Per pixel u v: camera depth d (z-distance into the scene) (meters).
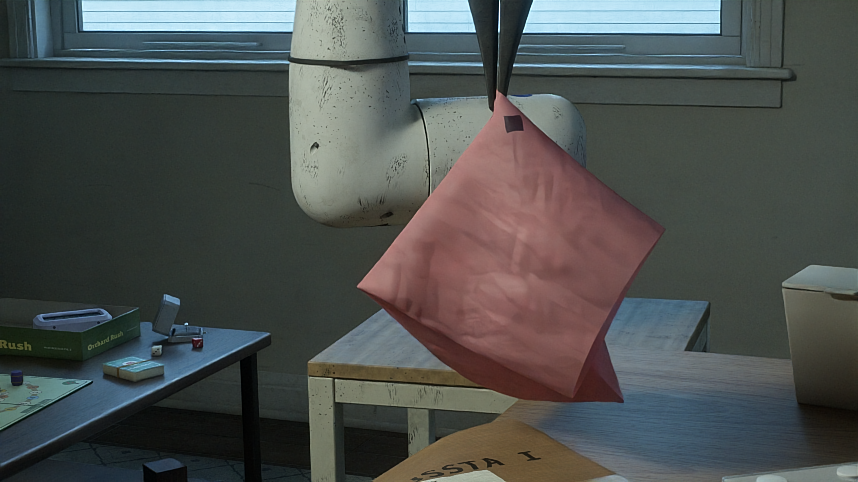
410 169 1.544
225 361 2.675
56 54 3.931
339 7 1.509
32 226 3.973
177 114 3.753
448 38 3.534
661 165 3.324
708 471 1.070
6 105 3.937
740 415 1.197
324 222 1.577
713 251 3.315
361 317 3.663
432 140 1.546
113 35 3.867
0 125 3.955
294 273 3.710
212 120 3.719
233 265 3.769
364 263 3.634
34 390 2.462
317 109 1.526
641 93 3.299
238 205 3.734
